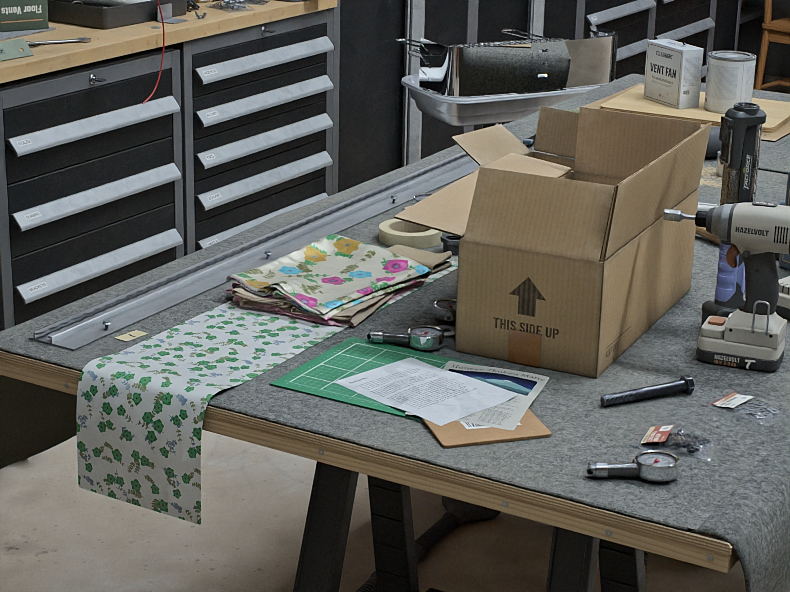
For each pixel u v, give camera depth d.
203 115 4.187
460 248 2.375
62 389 2.360
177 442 2.252
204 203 4.249
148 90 4.007
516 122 3.840
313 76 4.606
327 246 2.769
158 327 2.497
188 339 2.449
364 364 2.365
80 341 2.425
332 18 4.630
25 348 2.402
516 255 2.339
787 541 2.010
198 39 4.134
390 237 2.904
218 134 4.282
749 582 1.898
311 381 2.299
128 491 2.322
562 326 2.338
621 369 2.376
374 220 3.059
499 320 2.381
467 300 2.394
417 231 2.983
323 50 4.572
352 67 4.769
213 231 4.344
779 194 3.296
